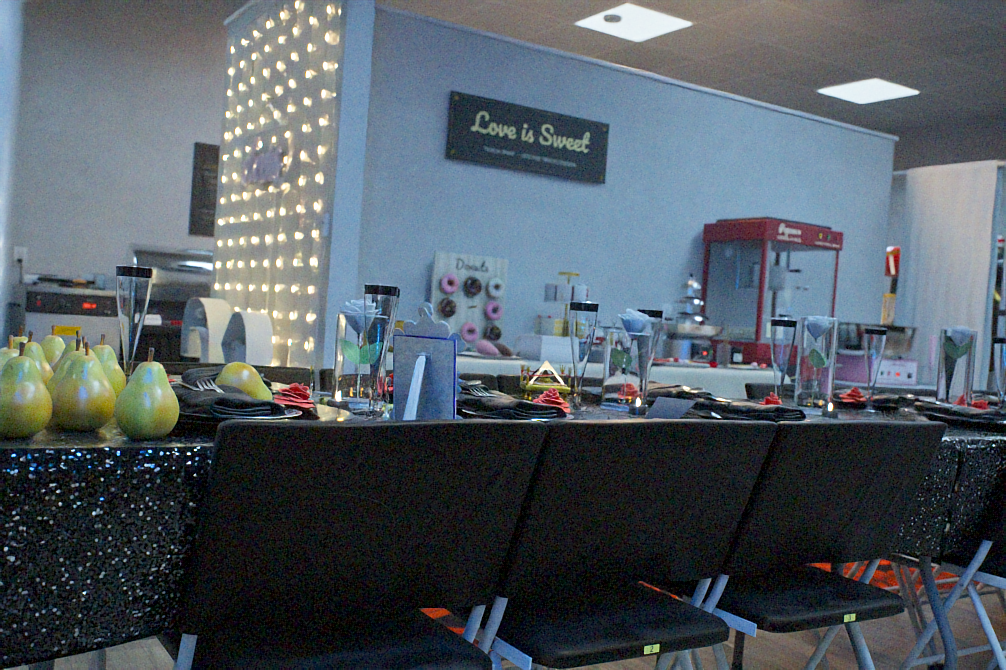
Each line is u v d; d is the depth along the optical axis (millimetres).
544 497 1368
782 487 1623
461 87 4312
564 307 4678
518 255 4521
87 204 5861
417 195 4223
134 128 5982
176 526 1131
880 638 3002
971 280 5546
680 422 1440
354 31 3245
